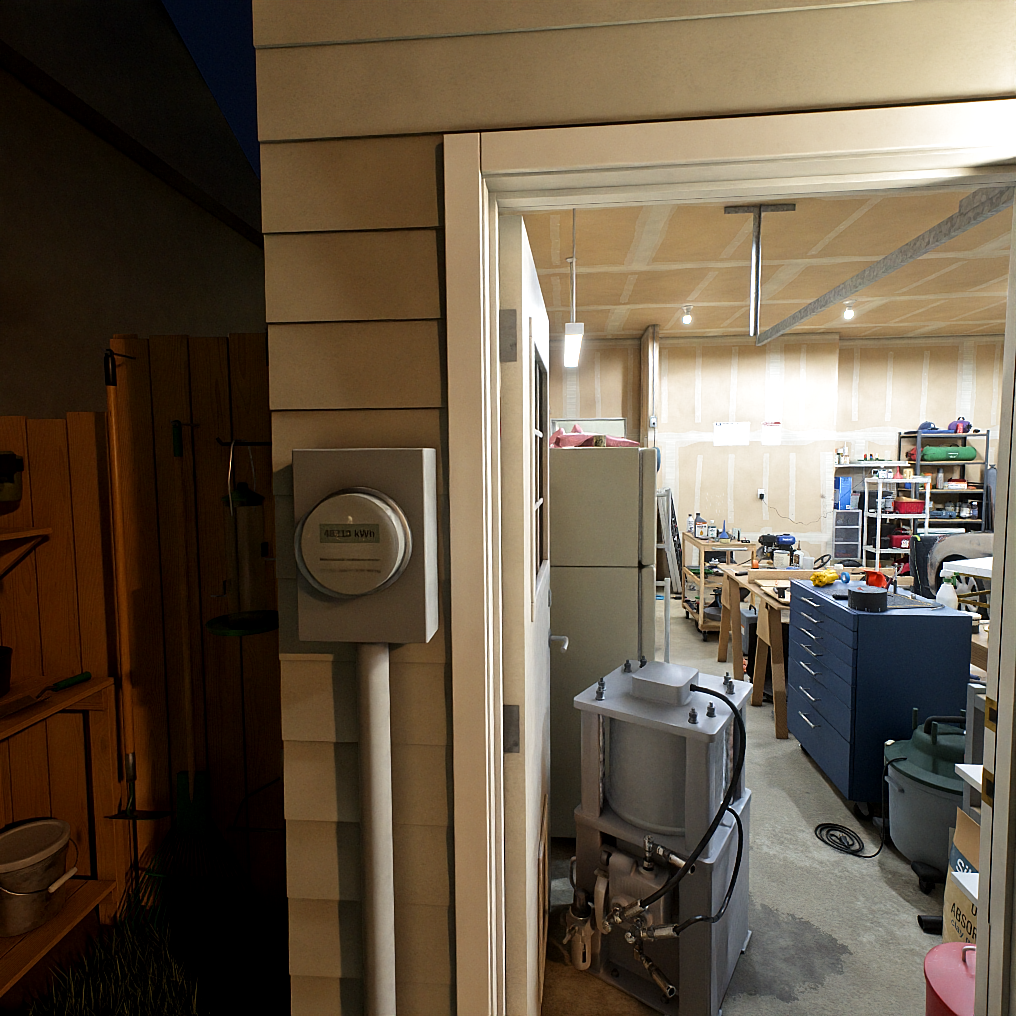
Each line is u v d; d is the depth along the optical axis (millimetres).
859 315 6346
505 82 1002
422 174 1025
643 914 1671
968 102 931
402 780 1111
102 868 2069
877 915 2098
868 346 7604
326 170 1039
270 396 1074
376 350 1055
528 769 1306
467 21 997
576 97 993
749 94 970
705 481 7458
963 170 1000
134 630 2056
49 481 2097
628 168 993
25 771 2189
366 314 1048
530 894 1356
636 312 6093
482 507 1042
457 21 999
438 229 1032
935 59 945
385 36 1009
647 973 1839
